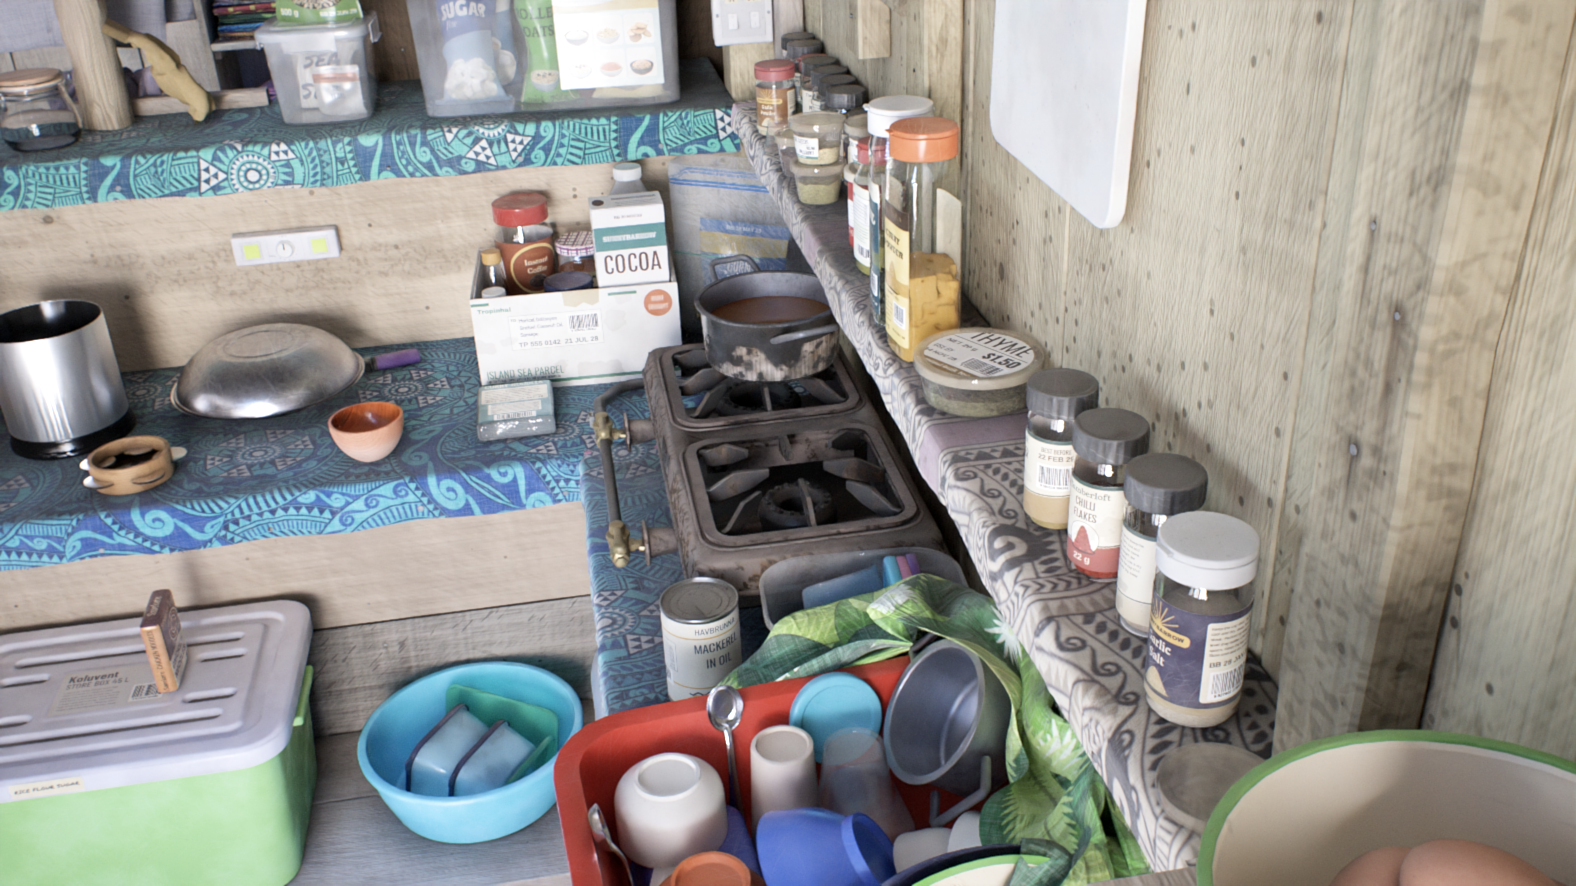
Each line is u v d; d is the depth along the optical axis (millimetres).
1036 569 976
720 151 2236
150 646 2194
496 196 2254
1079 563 958
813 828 1104
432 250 2275
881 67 1682
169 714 2196
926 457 1173
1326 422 686
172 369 2274
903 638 1270
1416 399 613
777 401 1910
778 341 1739
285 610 2440
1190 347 924
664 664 1521
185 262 2213
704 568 1480
